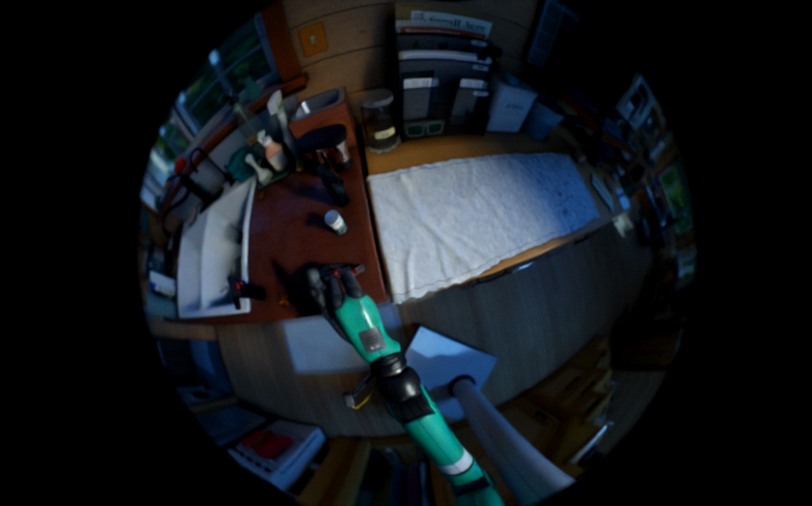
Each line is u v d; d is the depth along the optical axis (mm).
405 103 435
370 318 261
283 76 266
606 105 204
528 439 486
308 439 643
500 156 543
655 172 1122
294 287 376
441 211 478
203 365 748
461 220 472
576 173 565
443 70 366
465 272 433
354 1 115
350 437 876
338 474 370
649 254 1473
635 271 1358
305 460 420
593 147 536
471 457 200
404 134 516
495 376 1096
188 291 380
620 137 299
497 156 542
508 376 1091
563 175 551
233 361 943
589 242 1442
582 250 1410
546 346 1152
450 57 316
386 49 325
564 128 689
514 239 459
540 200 506
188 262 421
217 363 863
